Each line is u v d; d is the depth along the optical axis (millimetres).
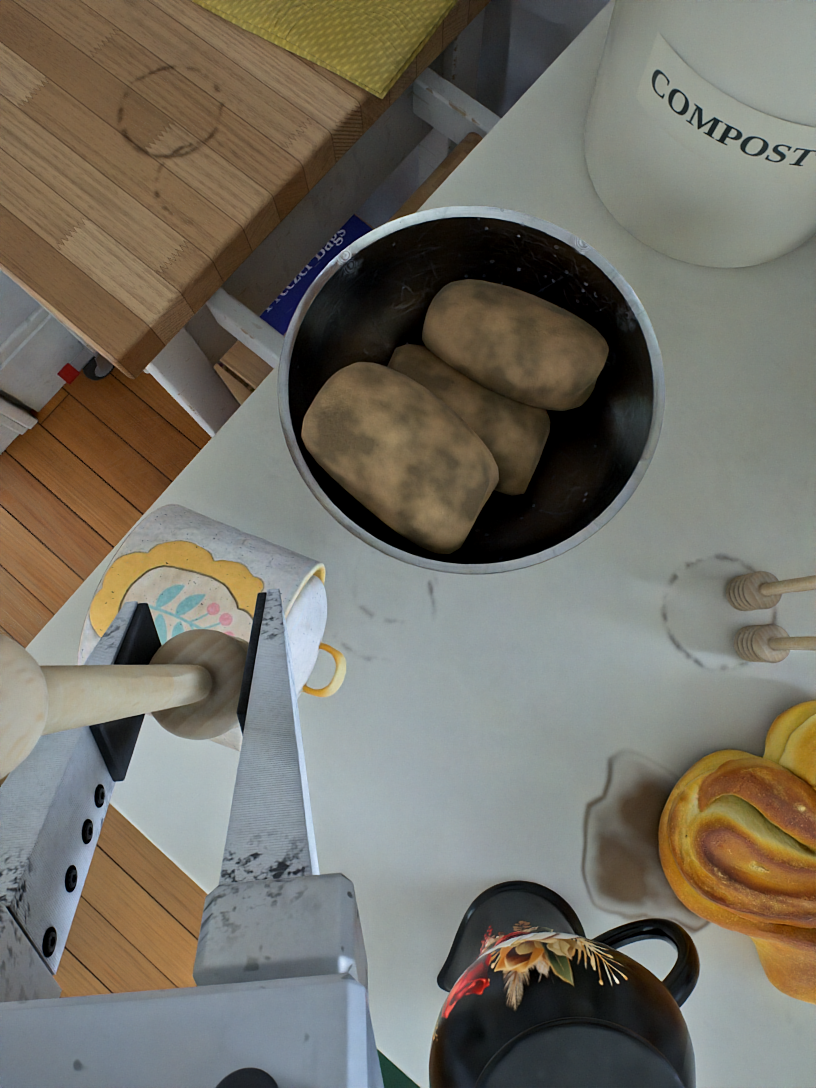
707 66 298
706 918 353
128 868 1247
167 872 1245
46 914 92
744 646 379
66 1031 60
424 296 403
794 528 403
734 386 416
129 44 501
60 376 1298
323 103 491
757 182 342
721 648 393
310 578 339
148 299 469
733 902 338
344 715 391
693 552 401
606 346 356
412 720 390
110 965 1221
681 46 302
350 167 590
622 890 373
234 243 483
